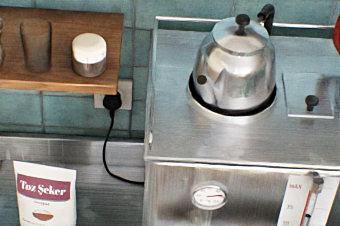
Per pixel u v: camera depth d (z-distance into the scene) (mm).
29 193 1588
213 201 1317
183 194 1315
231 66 1260
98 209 1747
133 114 1755
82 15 1541
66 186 1575
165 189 1307
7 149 1811
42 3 1545
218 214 1351
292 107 1345
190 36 1479
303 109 1343
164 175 1282
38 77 1399
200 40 1472
